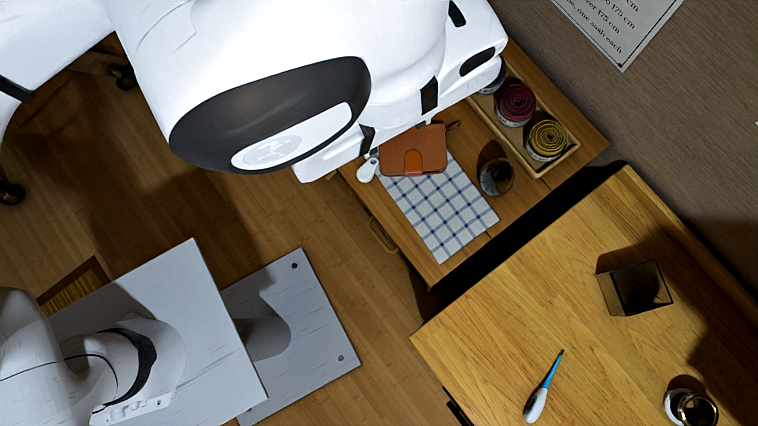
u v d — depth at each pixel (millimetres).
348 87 268
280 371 1800
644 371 922
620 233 971
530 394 933
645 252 960
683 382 913
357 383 1781
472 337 960
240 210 1936
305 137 289
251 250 1904
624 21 723
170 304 1024
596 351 936
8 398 629
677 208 929
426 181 971
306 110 262
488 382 943
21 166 2054
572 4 796
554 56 943
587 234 976
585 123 966
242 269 1893
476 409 936
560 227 983
